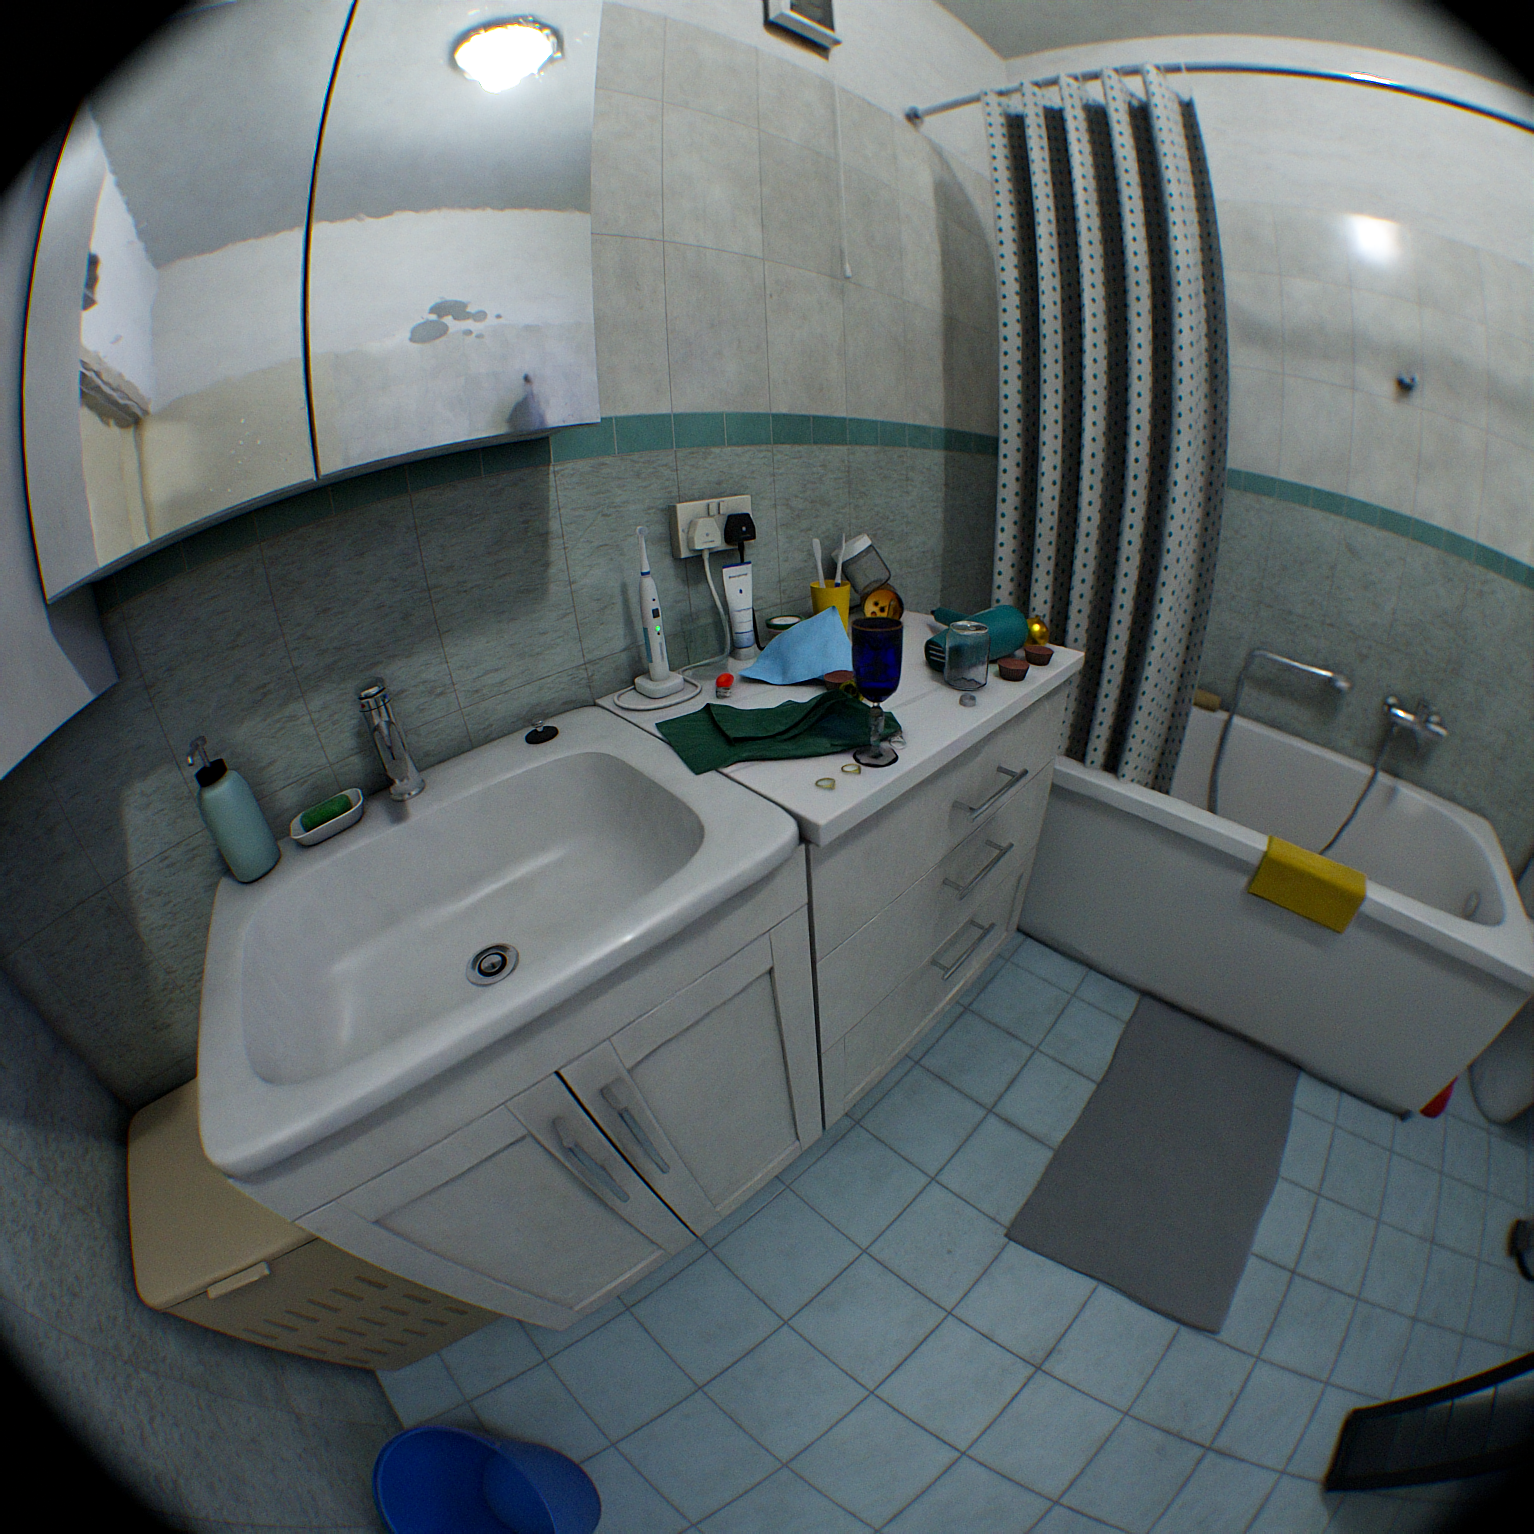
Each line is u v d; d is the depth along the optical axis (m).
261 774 0.480
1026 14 0.451
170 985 0.397
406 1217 0.323
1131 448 0.801
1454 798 0.899
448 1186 0.355
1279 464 0.999
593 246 0.510
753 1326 0.653
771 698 0.787
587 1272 0.555
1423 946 0.633
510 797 0.641
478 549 0.611
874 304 0.885
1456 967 0.574
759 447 0.859
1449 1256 0.346
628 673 0.852
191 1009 0.425
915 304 0.955
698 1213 0.694
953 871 0.858
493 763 0.658
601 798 0.703
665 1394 0.524
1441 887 0.875
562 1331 0.602
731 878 0.469
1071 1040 1.145
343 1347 0.339
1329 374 0.772
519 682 0.724
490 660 0.680
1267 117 0.398
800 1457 0.431
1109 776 1.116
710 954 0.503
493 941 0.573
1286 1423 0.259
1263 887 0.879
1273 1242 0.604
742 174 0.573
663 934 0.430
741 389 0.785
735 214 0.612
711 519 0.799
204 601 0.365
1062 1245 0.730
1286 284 0.714
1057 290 0.753
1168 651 0.972
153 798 0.363
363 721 0.530
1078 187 0.570
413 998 0.489
